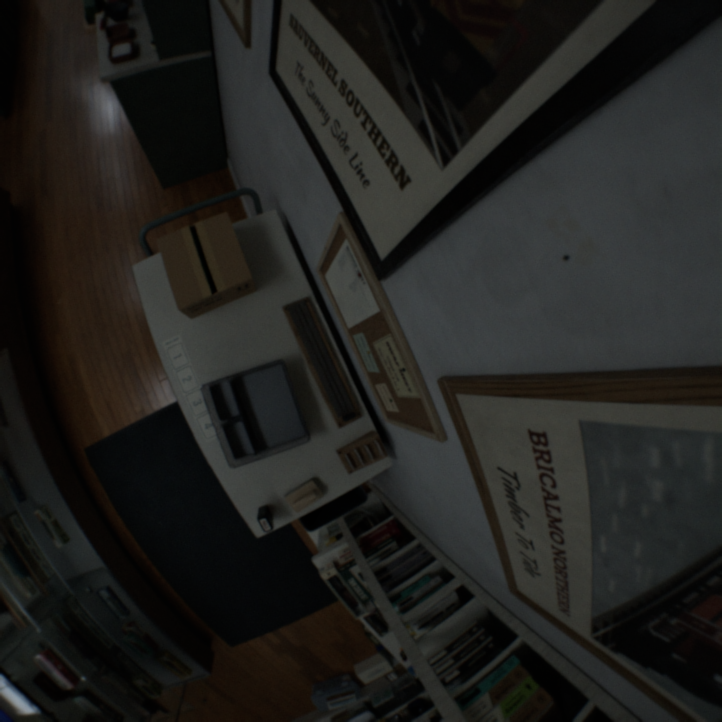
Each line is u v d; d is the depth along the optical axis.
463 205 0.208
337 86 0.261
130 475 1.181
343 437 0.745
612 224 0.119
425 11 0.119
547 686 0.432
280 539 1.432
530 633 0.405
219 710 1.068
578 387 0.179
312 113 0.346
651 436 0.133
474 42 0.113
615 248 0.124
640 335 0.129
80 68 1.015
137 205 1.271
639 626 0.150
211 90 0.856
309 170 0.475
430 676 0.404
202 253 0.634
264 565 1.381
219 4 0.411
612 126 0.087
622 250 0.120
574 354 0.187
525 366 0.244
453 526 0.626
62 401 1.066
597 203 0.121
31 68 0.839
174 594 1.164
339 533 1.394
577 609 0.250
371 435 0.733
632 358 0.140
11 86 0.792
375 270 0.406
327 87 0.278
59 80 0.957
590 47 0.067
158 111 0.808
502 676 0.348
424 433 0.511
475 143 0.170
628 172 0.094
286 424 0.694
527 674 0.326
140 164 1.268
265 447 0.671
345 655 1.465
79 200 1.118
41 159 0.978
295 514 0.684
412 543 0.975
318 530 1.395
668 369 0.114
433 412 0.453
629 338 0.138
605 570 0.194
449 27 0.117
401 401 0.564
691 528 0.105
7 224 0.835
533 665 0.435
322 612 1.459
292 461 0.695
